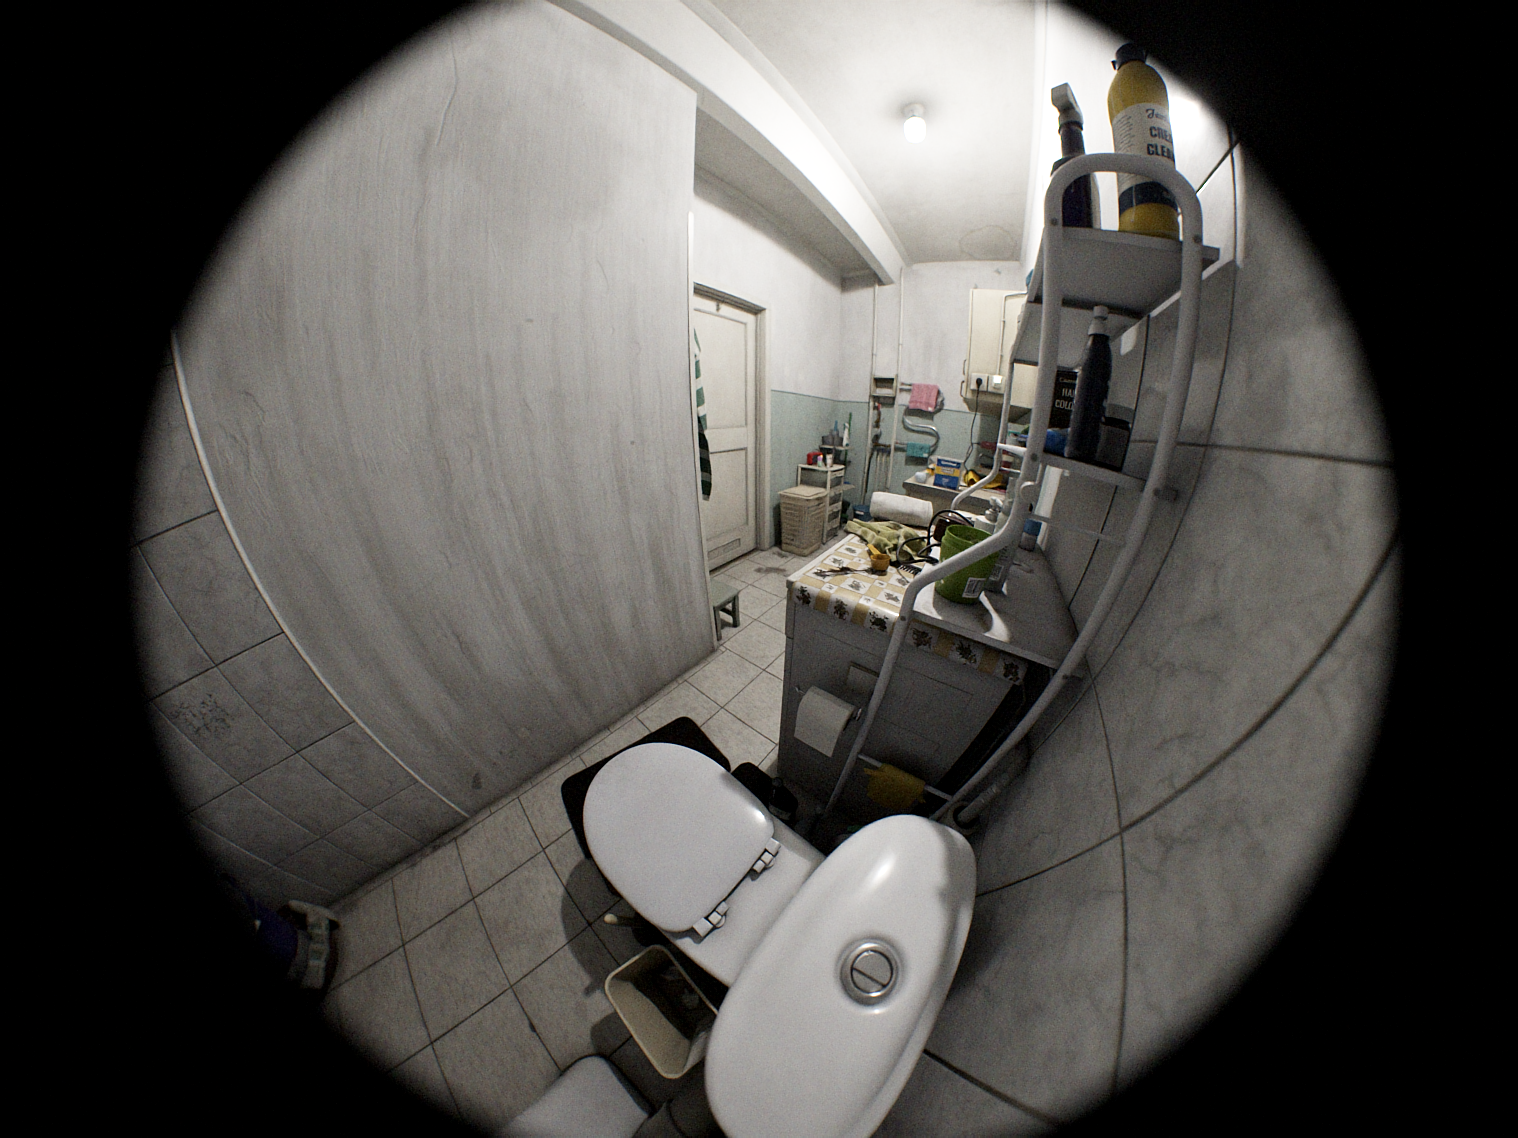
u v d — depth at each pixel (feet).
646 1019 0.744
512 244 1.332
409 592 1.608
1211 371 0.315
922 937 0.474
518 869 1.801
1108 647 0.801
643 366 2.813
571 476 2.619
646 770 1.996
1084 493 1.439
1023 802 0.921
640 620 3.805
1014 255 4.474
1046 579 1.610
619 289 2.238
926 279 6.497
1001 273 5.167
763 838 1.600
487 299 1.423
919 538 2.273
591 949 1.340
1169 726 0.372
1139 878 0.229
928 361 7.695
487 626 2.242
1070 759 0.759
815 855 1.560
